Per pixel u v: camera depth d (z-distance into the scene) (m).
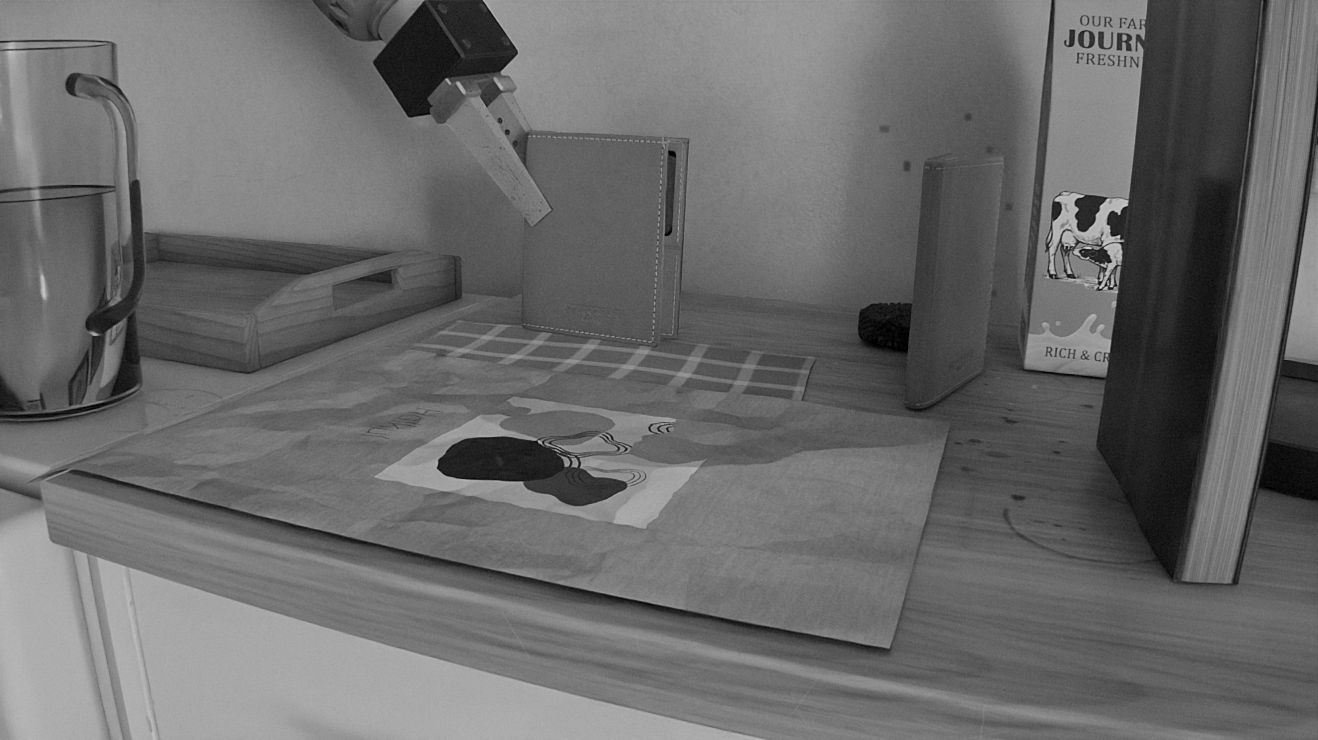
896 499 0.388
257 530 0.346
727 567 0.329
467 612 0.310
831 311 0.735
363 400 0.487
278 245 0.882
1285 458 0.399
